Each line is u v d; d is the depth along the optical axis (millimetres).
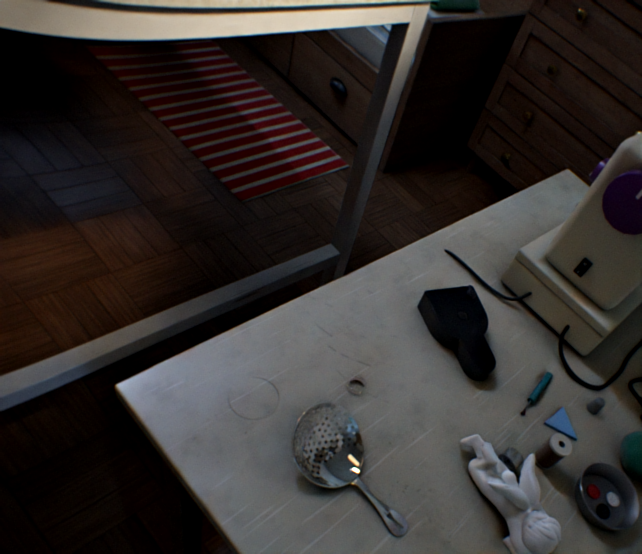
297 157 1995
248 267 1613
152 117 1861
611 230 653
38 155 1594
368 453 559
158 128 1839
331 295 669
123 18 651
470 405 641
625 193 598
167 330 1166
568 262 713
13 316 1284
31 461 1117
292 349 602
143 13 661
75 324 1322
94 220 1524
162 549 1101
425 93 1925
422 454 580
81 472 1134
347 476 532
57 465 1127
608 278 684
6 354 1227
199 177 1767
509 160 2129
